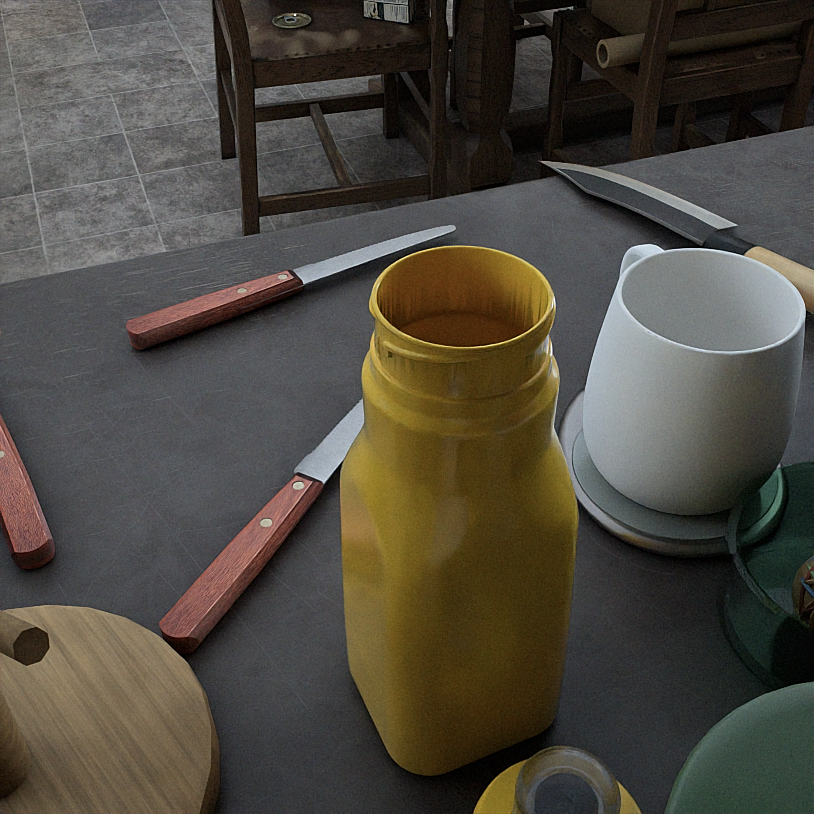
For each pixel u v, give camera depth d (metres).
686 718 0.393
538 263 0.629
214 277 0.622
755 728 0.237
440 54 2.134
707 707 0.396
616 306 0.424
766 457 0.431
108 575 0.449
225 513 0.476
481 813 0.337
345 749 0.385
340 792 0.372
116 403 0.535
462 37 2.194
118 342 0.575
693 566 0.449
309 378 0.549
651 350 0.407
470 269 0.306
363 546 0.330
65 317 0.593
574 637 0.421
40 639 0.236
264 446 0.509
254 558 0.440
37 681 0.386
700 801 0.224
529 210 0.676
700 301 0.471
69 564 0.454
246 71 2.059
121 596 0.440
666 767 0.378
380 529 0.308
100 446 0.511
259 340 0.574
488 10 2.124
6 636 0.236
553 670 0.360
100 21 3.398
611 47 1.948
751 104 2.538
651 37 1.901
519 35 3.004
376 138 2.746
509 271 0.300
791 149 0.736
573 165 0.718
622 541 0.460
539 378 0.283
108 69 3.106
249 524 0.454
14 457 0.488
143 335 0.562
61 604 0.437
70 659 0.394
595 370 0.445
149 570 0.451
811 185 0.697
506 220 0.667
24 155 2.697
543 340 0.276
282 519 0.456
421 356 0.269
